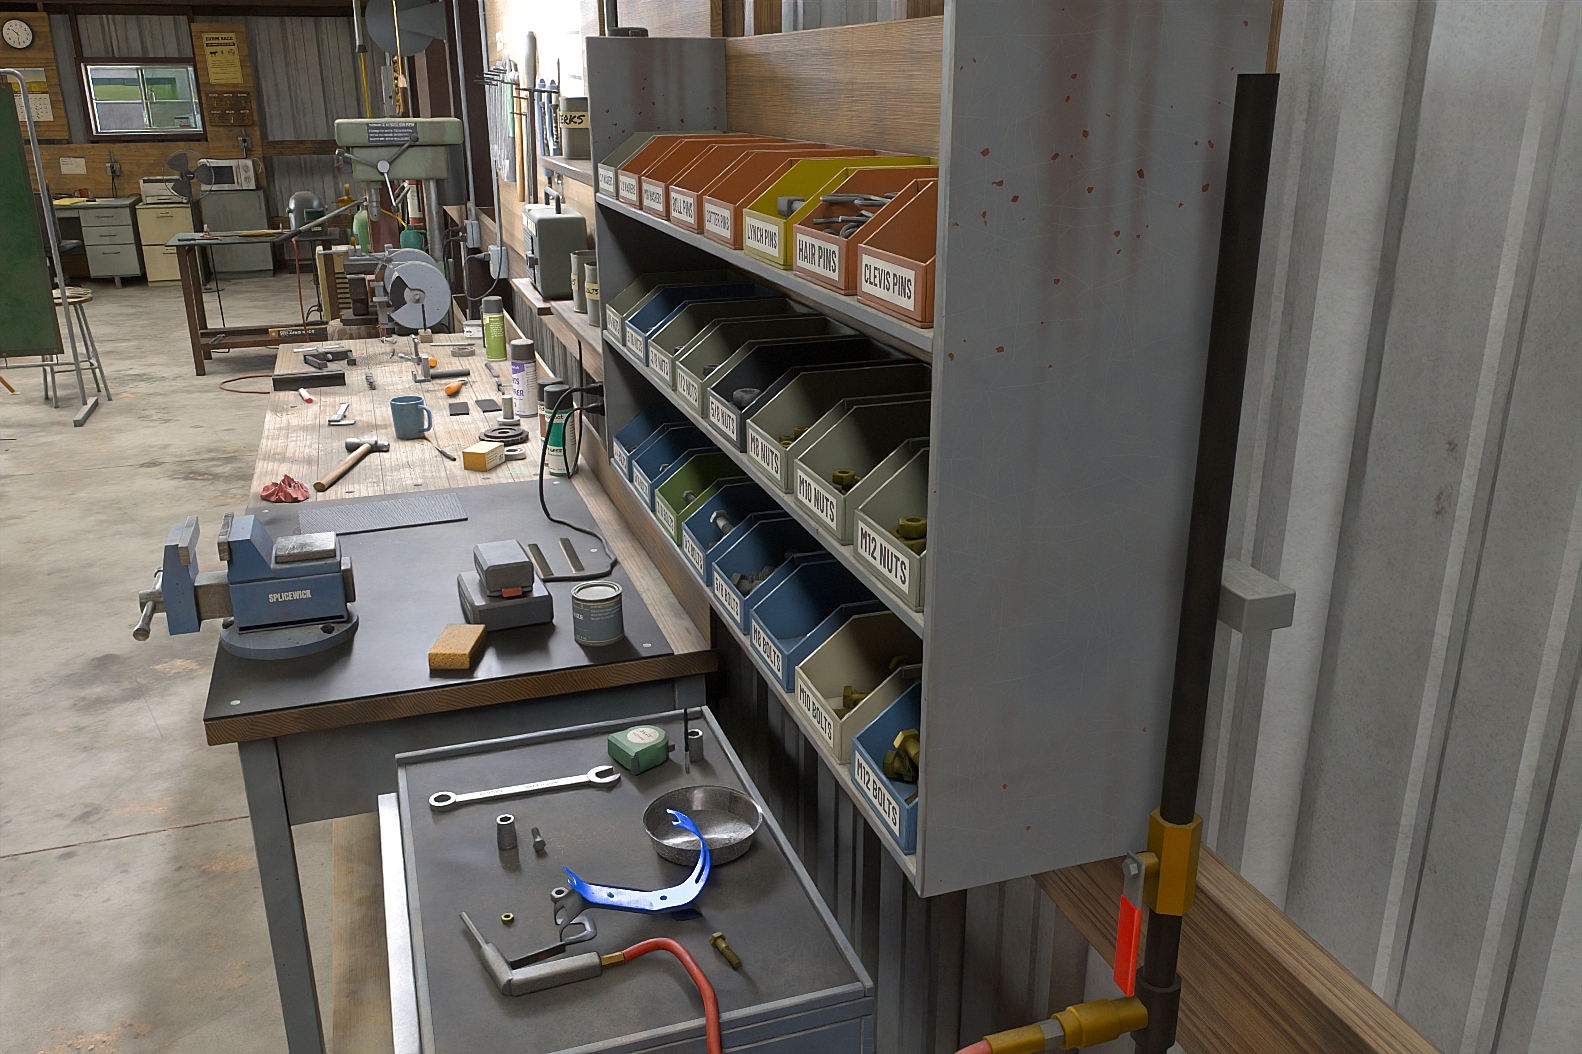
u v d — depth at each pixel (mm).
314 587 2018
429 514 2631
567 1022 1320
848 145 1301
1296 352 1029
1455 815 925
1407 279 912
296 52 12161
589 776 1769
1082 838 874
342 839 2783
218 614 2011
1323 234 986
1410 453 927
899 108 1174
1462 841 921
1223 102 731
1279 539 1073
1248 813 1155
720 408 1203
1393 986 1011
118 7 11589
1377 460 958
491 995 1359
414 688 1892
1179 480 805
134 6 11625
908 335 766
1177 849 819
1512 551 852
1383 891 1003
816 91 1370
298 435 3265
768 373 1254
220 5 11754
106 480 5978
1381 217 967
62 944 2762
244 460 6282
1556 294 800
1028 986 1627
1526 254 823
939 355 726
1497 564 865
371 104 12502
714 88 1683
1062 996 1567
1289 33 996
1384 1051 738
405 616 2146
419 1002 1356
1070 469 777
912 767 939
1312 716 1107
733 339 1368
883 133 1214
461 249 8790
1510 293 837
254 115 12021
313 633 2016
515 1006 1343
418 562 2386
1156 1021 863
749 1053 1331
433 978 1385
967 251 710
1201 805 1223
